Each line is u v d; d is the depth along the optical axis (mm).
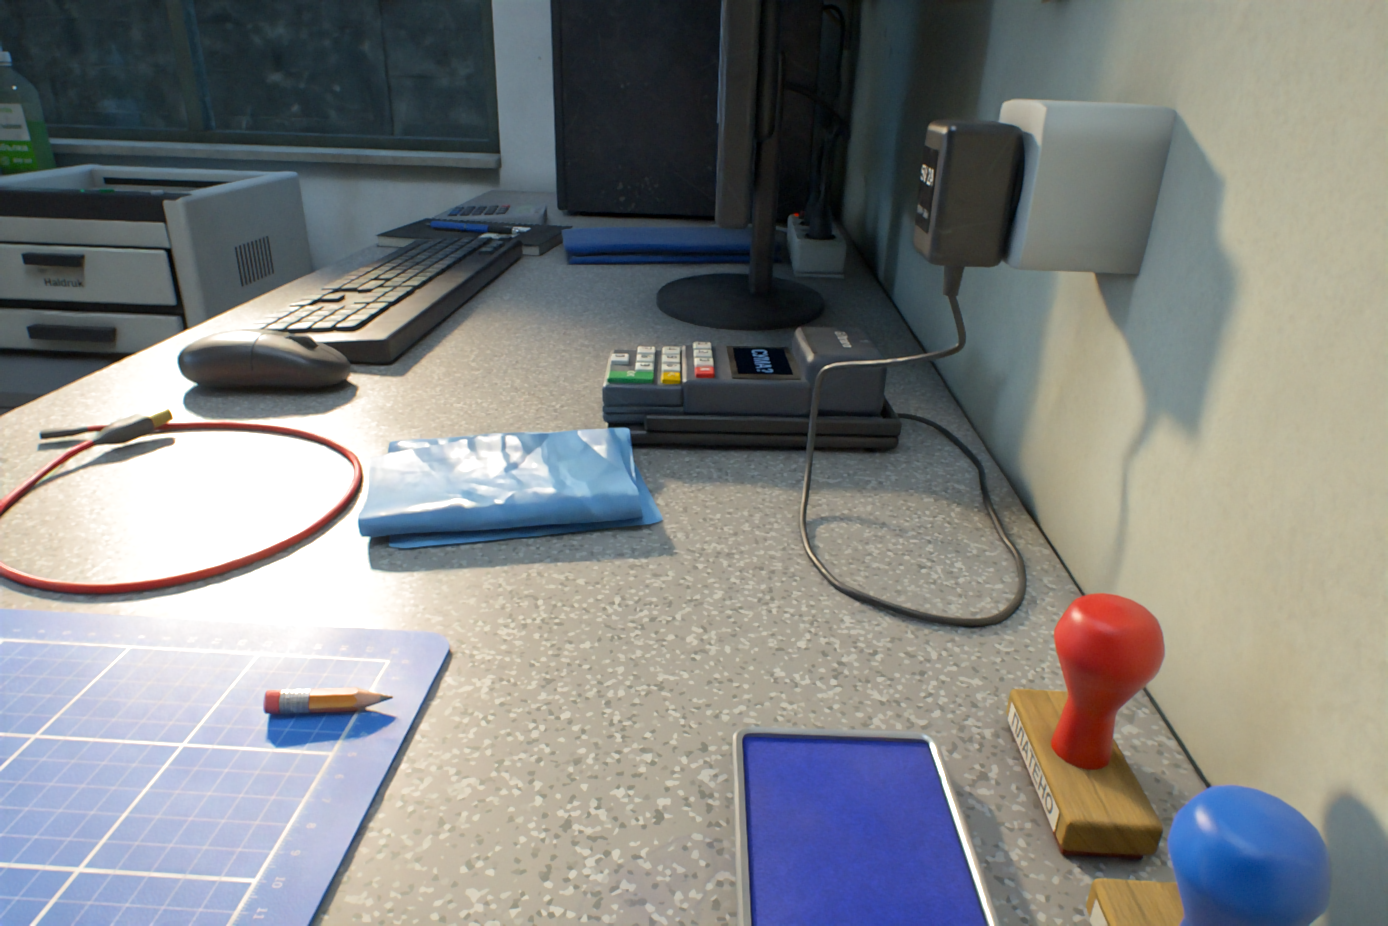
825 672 341
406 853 257
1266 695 269
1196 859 187
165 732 297
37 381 1200
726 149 592
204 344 588
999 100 576
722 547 428
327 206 1660
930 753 289
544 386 636
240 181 1364
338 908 239
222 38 10039
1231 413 294
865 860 248
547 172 1615
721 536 438
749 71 573
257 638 346
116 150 1608
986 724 316
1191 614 313
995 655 354
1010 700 309
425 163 1591
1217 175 310
